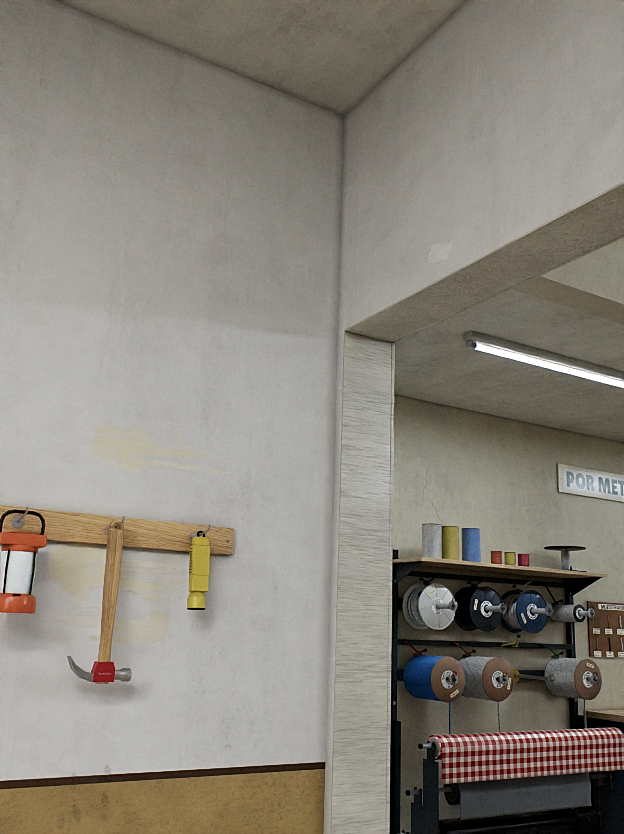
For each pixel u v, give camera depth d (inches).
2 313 66.86
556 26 62.19
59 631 64.34
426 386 188.82
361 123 86.51
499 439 211.21
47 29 73.85
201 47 80.16
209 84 81.79
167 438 72.15
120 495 68.98
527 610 193.51
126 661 66.56
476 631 195.12
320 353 82.39
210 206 79.08
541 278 97.02
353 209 85.14
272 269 81.37
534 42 64.13
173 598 69.61
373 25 76.40
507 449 211.98
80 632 65.14
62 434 67.46
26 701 62.13
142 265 74.15
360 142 86.06
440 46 75.64
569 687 194.03
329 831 71.71
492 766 169.38
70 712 63.59
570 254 64.43
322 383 81.81
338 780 72.77
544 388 187.02
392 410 84.01
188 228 77.36
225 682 70.54
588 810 202.31
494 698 179.08
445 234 70.44
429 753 164.92
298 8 74.63
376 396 83.30
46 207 70.54
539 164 61.46
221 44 79.65
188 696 68.63
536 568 191.90
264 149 83.74
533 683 201.13
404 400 197.50
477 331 153.12
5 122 70.13
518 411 207.17
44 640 63.64
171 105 79.03
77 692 64.15
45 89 72.62
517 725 195.99
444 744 164.47
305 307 82.54
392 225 78.07
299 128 86.63
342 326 83.38
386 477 81.96
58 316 69.22
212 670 70.15
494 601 188.86
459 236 68.67
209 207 79.00
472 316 145.94
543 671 201.20
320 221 85.66
